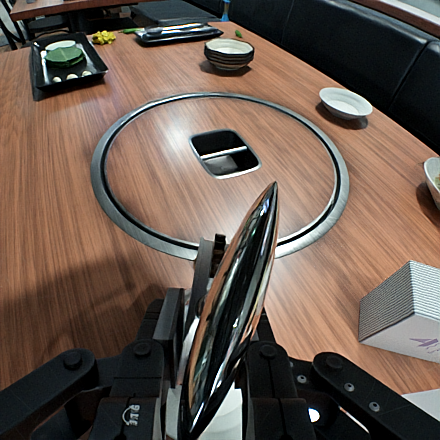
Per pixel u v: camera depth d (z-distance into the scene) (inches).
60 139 15.58
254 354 2.90
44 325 8.87
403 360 9.19
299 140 17.62
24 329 8.65
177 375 3.66
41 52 24.36
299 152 16.76
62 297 9.62
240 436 6.64
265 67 25.27
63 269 10.35
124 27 68.82
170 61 24.32
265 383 2.49
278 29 59.09
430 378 8.75
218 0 75.34
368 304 9.79
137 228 11.95
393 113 42.97
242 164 17.65
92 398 2.45
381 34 39.97
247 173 15.02
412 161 17.65
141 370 2.54
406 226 13.61
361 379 2.52
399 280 8.17
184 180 14.22
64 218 11.93
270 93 21.58
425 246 12.86
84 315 9.31
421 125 39.21
